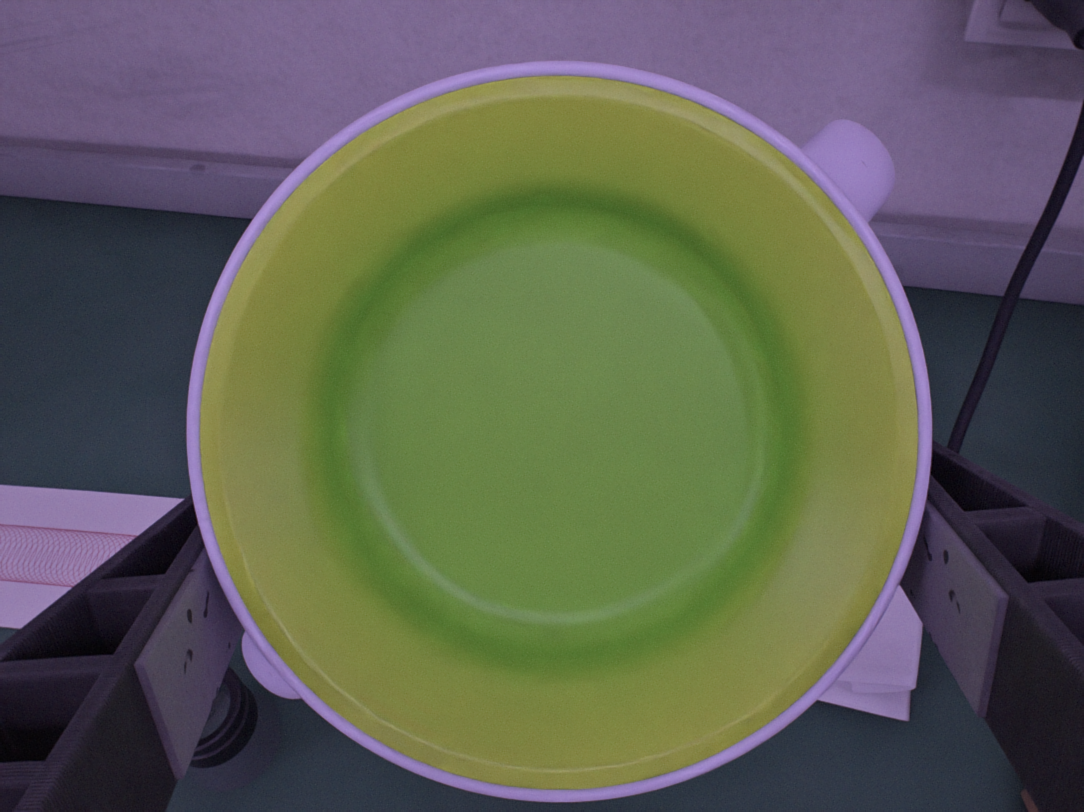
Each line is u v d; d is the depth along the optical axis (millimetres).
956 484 110
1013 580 87
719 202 101
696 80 493
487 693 107
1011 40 399
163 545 110
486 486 115
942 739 372
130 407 515
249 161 614
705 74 489
